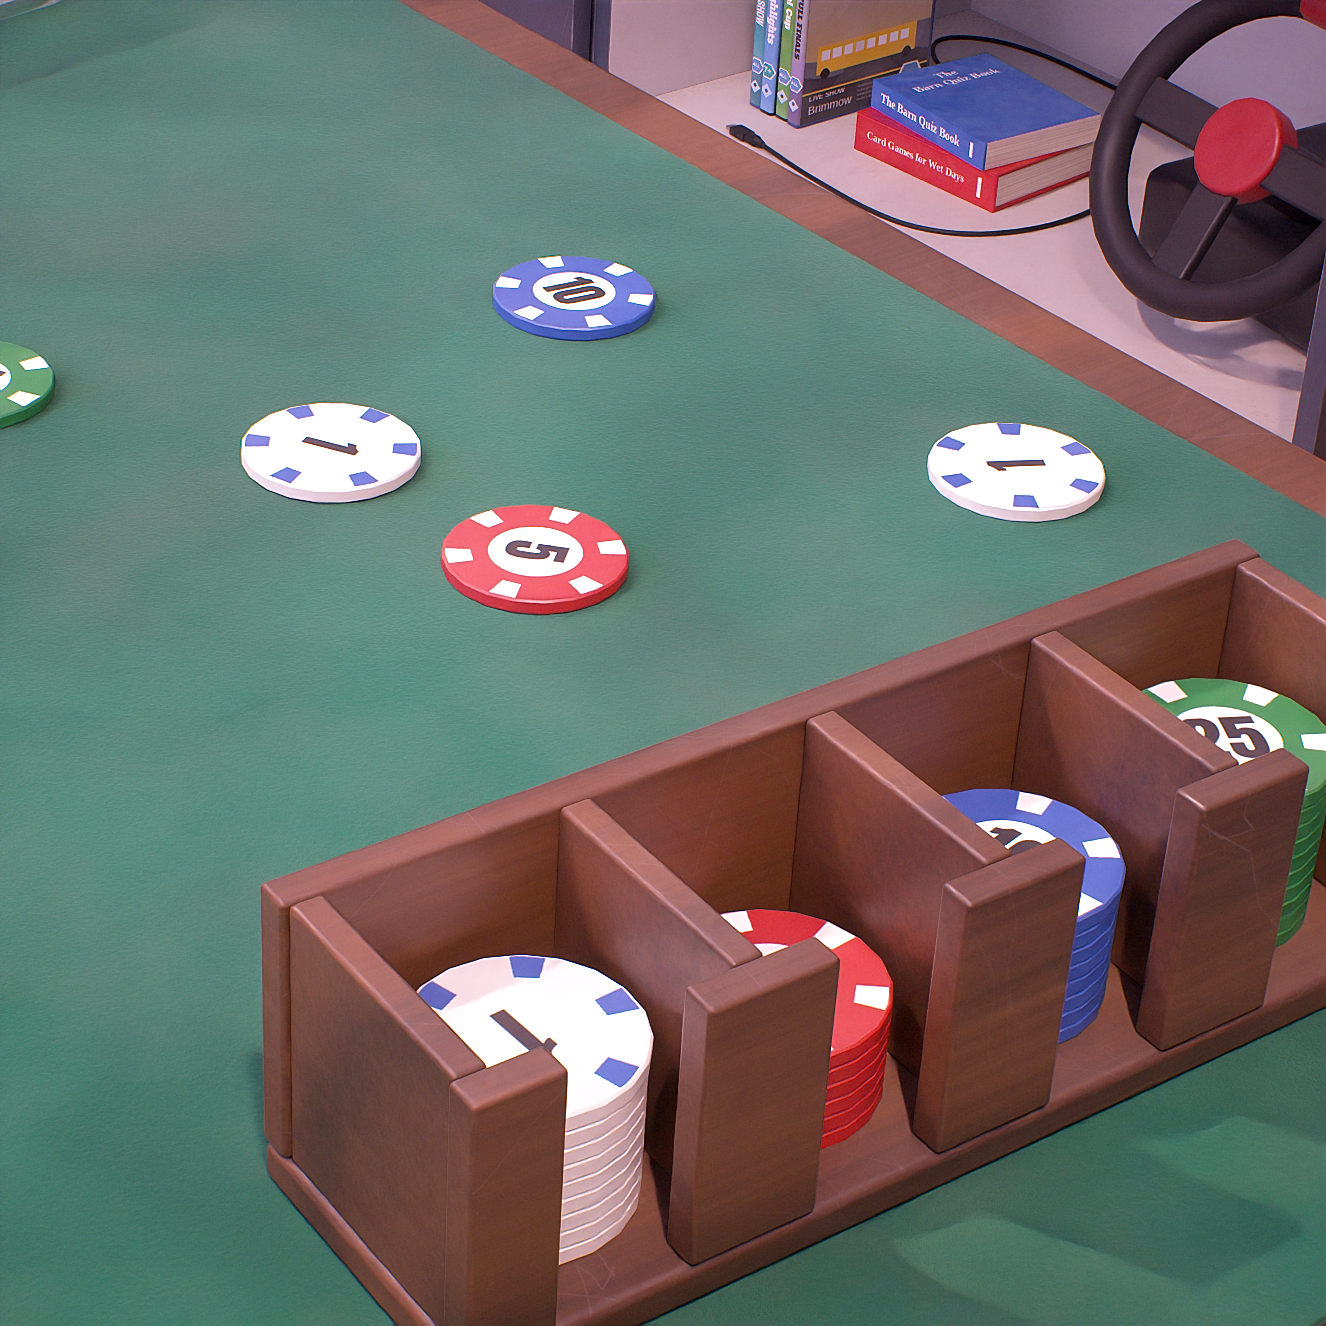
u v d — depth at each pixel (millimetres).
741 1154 484
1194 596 574
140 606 653
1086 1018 542
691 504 699
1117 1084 536
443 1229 465
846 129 2457
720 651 650
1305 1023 561
